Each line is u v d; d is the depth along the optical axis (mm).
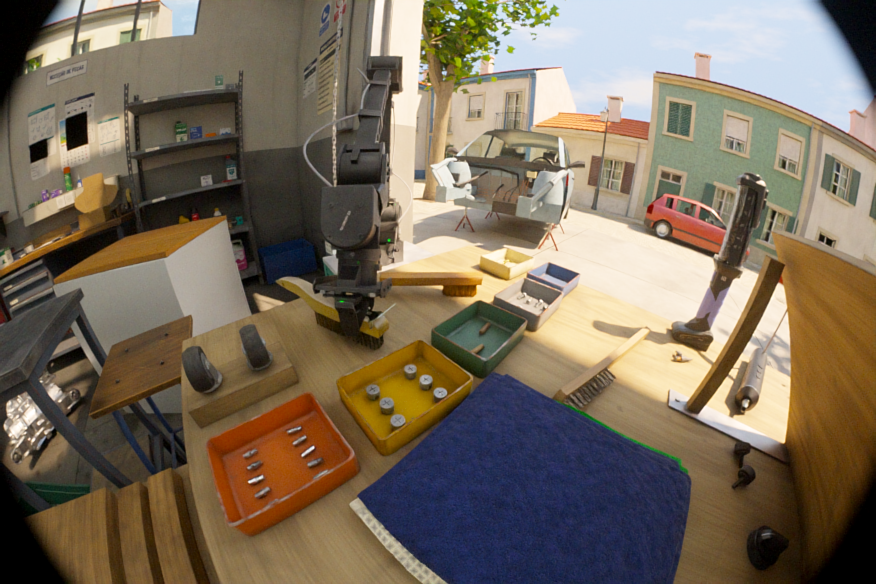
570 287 535
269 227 2212
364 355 344
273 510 129
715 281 316
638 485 156
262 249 2190
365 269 330
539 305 490
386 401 259
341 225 260
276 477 173
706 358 332
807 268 87
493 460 199
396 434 207
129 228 1178
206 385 186
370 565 124
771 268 139
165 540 159
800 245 92
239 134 1448
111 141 811
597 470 179
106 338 526
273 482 167
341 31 1160
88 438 421
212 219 1003
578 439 213
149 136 1063
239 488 152
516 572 111
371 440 220
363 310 333
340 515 158
